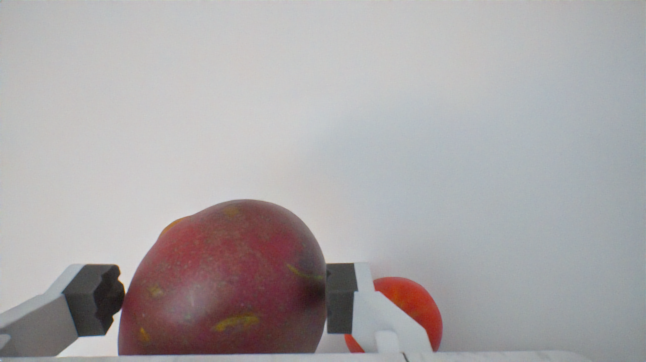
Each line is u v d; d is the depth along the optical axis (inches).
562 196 12.74
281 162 13.87
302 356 3.61
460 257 12.35
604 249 12.11
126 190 13.95
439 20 15.37
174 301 4.72
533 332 11.49
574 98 13.85
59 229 13.65
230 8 16.35
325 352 11.73
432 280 12.18
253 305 4.78
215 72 15.34
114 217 13.65
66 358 3.57
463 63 14.66
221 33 15.95
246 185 13.68
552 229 12.42
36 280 13.11
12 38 16.68
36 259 13.35
